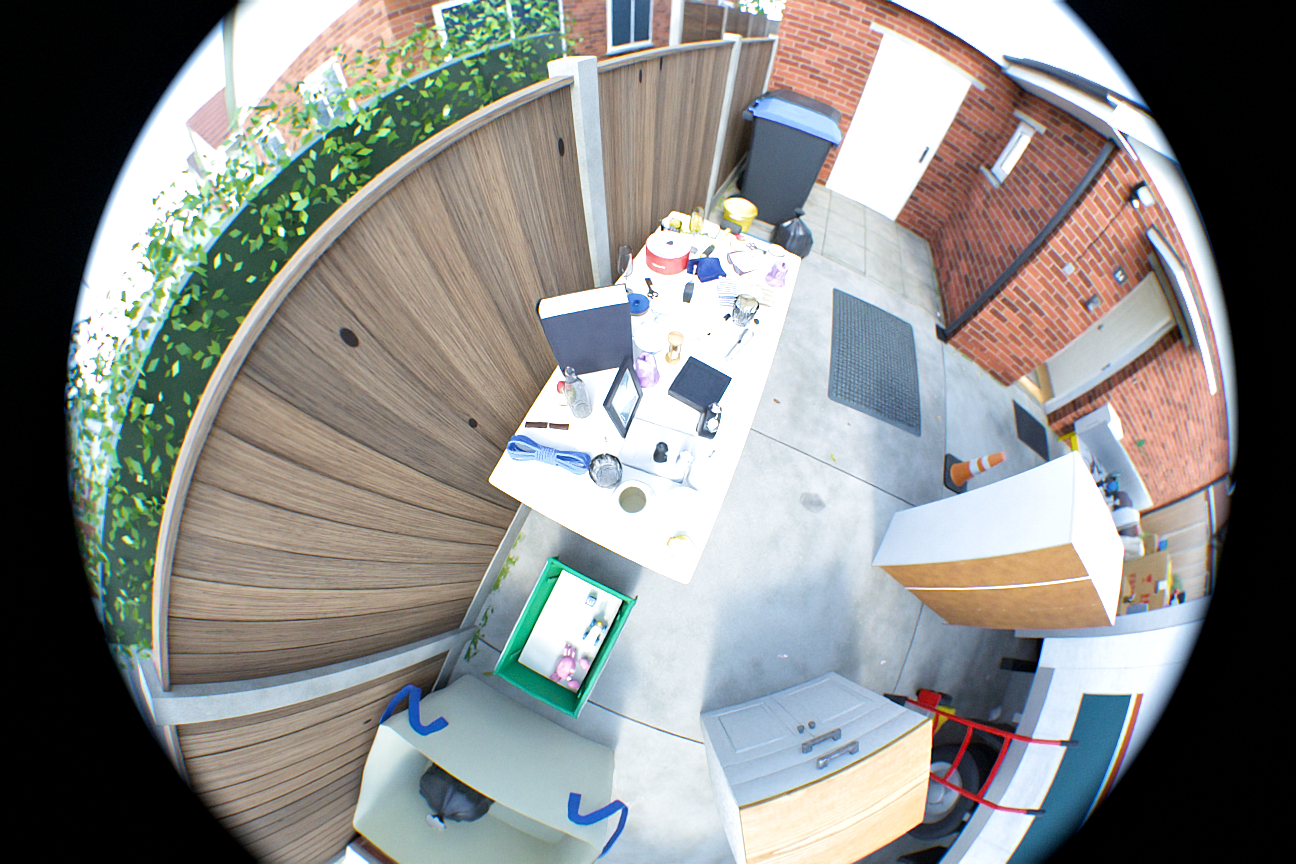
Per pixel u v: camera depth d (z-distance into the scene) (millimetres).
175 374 435
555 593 1375
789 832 499
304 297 320
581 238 1050
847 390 1983
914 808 453
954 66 1062
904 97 1694
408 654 843
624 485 804
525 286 897
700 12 2033
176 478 144
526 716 1158
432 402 727
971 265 1992
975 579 935
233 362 222
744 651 1418
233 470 256
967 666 1264
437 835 599
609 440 1038
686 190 1806
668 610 1496
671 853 883
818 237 2624
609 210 1125
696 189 1985
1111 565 385
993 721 1016
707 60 1070
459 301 680
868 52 1478
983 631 1348
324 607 490
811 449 1836
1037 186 1001
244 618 257
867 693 1005
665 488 988
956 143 1734
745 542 1633
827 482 1763
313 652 442
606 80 671
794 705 1140
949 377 2111
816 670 1364
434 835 588
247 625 260
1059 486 598
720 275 1321
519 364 1052
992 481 1777
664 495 980
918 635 1397
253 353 261
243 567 273
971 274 1986
